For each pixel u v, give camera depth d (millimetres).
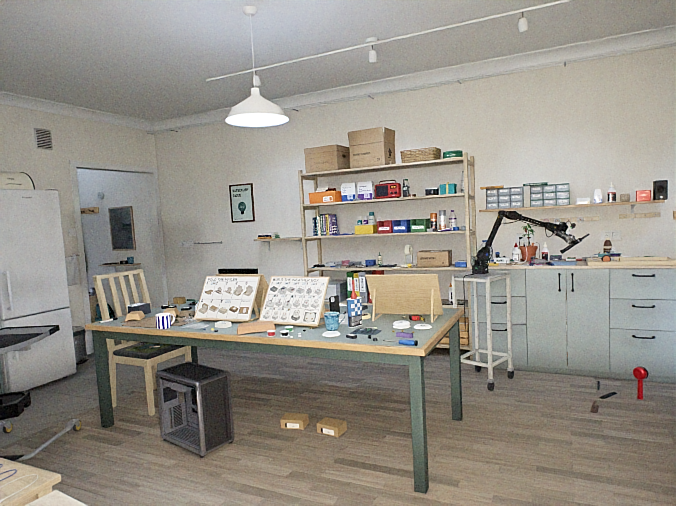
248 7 3003
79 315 5276
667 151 3902
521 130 4359
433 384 3827
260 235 5513
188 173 6091
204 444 2819
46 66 3896
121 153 5808
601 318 3699
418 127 4764
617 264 3626
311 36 3565
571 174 4219
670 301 3495
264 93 5086
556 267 3795
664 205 3946
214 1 2918
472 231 4529
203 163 5972
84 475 2702
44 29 3186
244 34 3457
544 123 4272
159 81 4464
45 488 1845
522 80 4316
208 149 5917
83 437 3200
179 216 6226
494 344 4069
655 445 2688
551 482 2384
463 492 2341
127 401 3821
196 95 5018
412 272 4930
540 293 3872
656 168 3945
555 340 3857
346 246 5226
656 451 2623
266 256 5699
